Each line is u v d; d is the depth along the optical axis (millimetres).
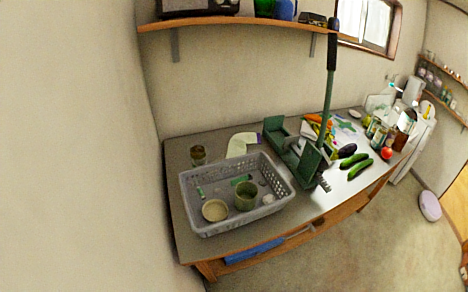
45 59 78
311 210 513
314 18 521
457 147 796
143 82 570
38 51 66
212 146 755
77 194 116
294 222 485
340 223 1214
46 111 86
